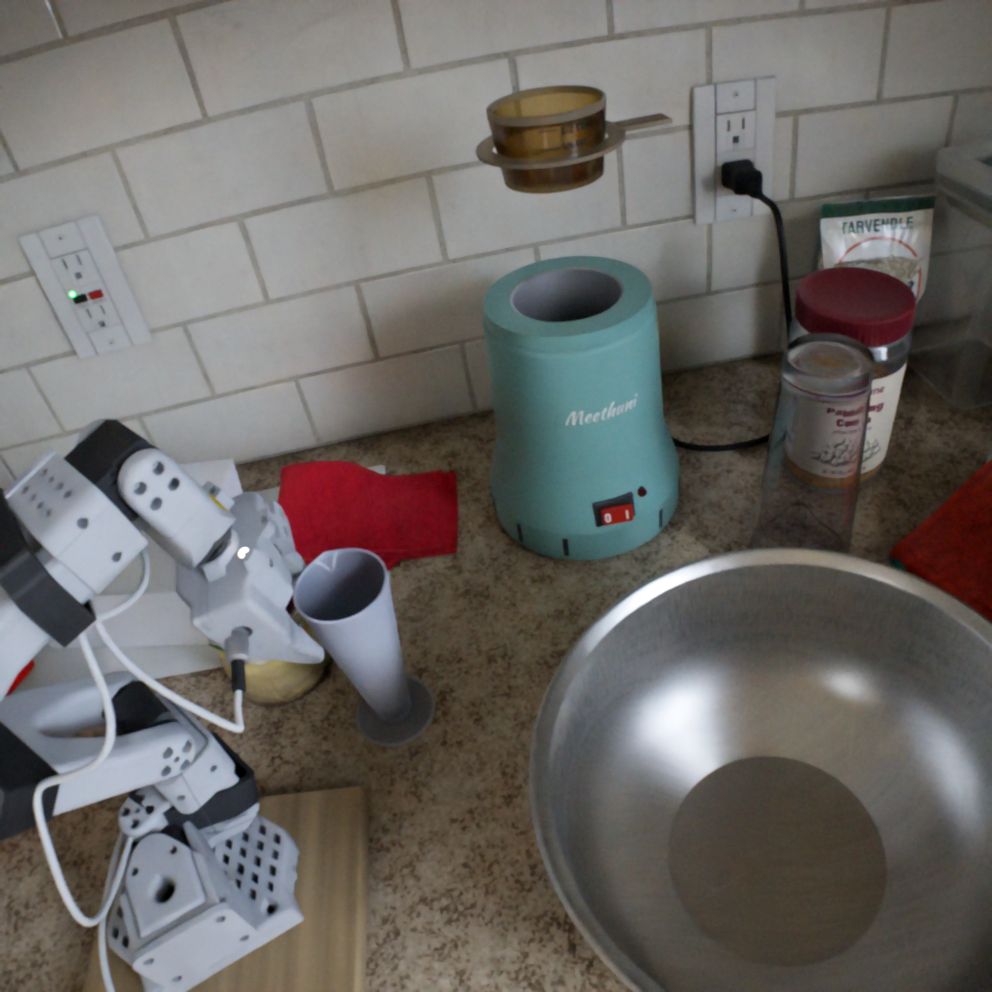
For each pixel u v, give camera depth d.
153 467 0.276
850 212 0.573
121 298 0.580
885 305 0.484
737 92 0.545
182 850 0.333
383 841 0.416
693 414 0.666
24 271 0.556
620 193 0.595
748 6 0.510
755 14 0.514
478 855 0.402
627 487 0.519
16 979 0.374
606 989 0.340
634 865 0.371
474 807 0.425
